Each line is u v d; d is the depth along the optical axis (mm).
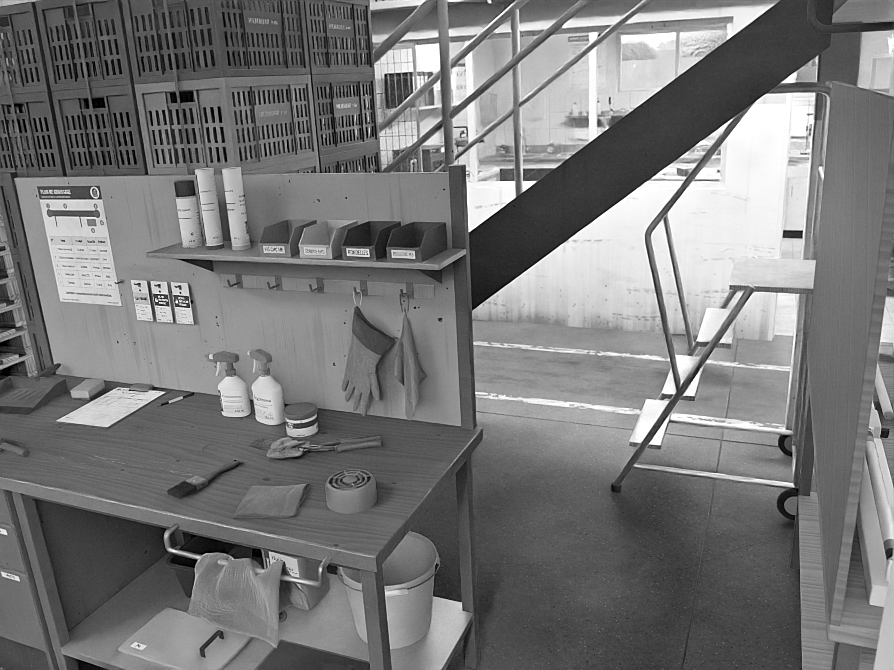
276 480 2063
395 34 3111
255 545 1839
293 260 2127
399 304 2272
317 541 1774
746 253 5281
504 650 2611
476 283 3333
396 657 2287
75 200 2643
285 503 1926
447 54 3064
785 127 4947
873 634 1341
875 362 1204
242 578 1811
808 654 2069
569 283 5841
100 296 2737
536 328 5945
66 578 2456
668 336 3250
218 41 2292
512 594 2896
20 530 2285
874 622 1365
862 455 1255
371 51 3132
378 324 2321
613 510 3416
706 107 2766
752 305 5372
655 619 2716
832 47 3221
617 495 3536
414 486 1994
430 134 3195
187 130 2689
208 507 1945
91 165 2637
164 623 2462
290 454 2170
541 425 4292
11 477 2153
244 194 2364
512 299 6062
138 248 2598
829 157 2327
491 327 6028
